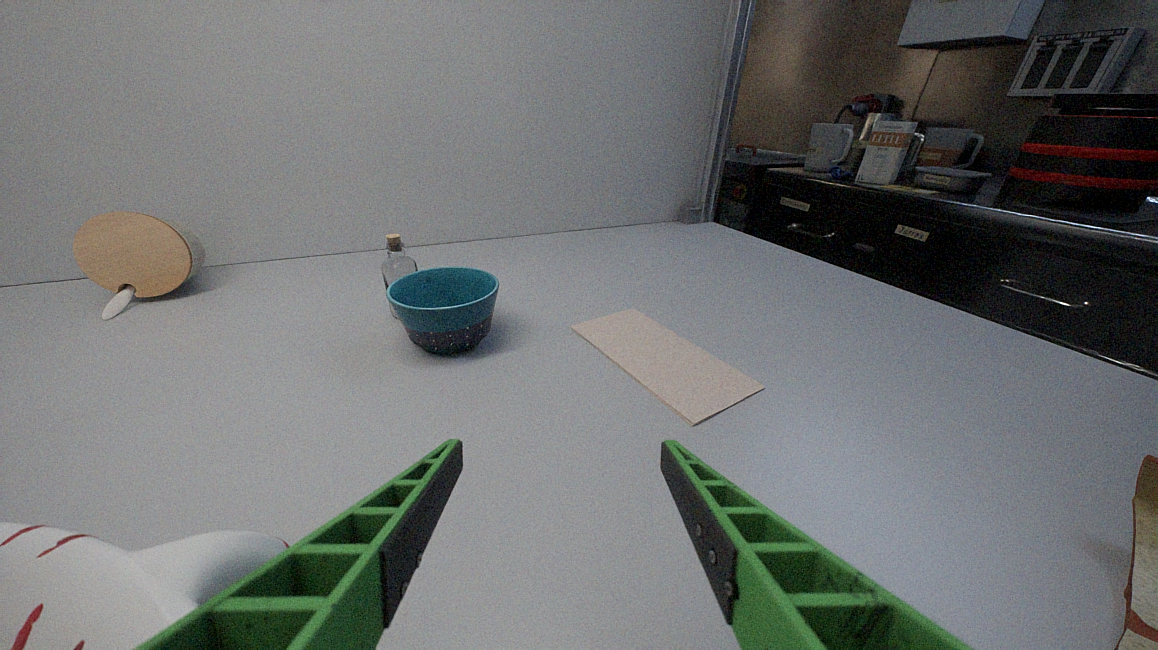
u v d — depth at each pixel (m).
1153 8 1.011
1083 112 0.907
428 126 0.663
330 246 0.683
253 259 0.646
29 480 0.276
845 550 0.249
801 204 1.358
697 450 0.318
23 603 0.096
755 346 0.461
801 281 0.642
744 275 0.658
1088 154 0.856
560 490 0.281
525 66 0.683
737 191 1.677
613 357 0.427
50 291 0.533
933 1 1.283
